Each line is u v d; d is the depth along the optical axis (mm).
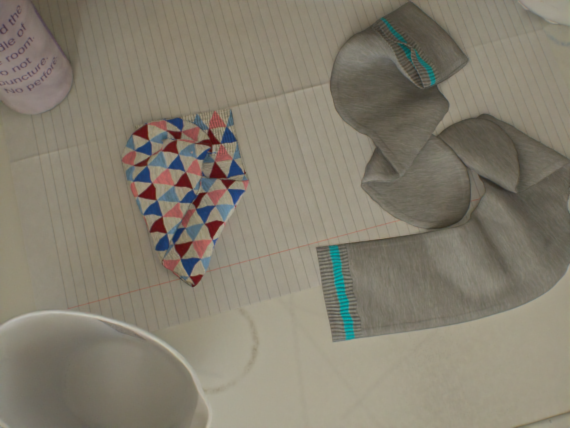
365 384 467
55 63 484
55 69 486
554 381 468
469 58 531
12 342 400
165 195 490
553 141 513
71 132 514
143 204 487
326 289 481
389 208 497
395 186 501
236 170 504
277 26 538
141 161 499
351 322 475
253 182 504
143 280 485
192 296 482
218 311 479
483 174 494
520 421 461
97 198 501
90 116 518
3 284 485
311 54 532
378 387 467
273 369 470
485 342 475
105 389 462
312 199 501
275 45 534
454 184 500
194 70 528
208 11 542
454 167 499
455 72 526
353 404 464
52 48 475
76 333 443
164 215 484
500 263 485
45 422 409
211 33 536
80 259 489
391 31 512
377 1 544
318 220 497
